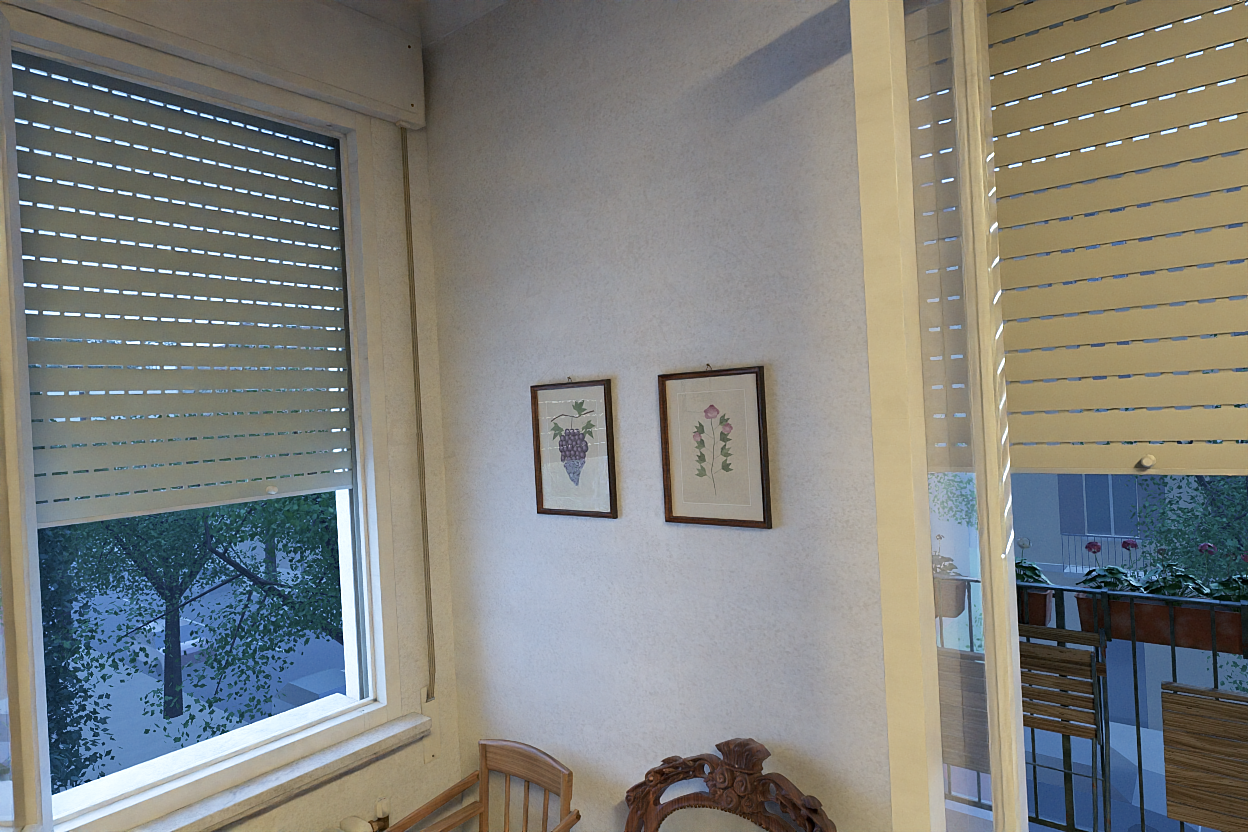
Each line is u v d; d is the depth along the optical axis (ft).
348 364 7.456
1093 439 4.601
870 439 4.922
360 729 6.850
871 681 4.974
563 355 6.613
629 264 6.119
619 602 6.310
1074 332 4.641
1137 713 8.895
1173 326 4.332
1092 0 4.523
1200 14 4.220
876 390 3.044
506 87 6.946
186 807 5.657
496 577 7.268
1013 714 4.209
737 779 5.213
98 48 5.432
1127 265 4.460
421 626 7.414
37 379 5.504
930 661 3.052
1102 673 8.907
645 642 6.151
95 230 5.829
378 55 7.075
